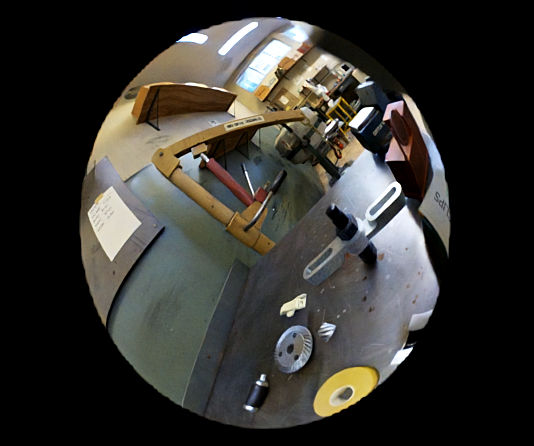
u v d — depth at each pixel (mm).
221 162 1028
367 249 160
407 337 56
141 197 493
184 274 468
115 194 382
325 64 2412
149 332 272
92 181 270
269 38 2151
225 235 689
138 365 149
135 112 631
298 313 240
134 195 456
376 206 141
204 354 319
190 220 611
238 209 849
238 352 302
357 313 145
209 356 324
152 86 511
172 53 830
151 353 229
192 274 488
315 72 2654
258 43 2310
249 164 1279
